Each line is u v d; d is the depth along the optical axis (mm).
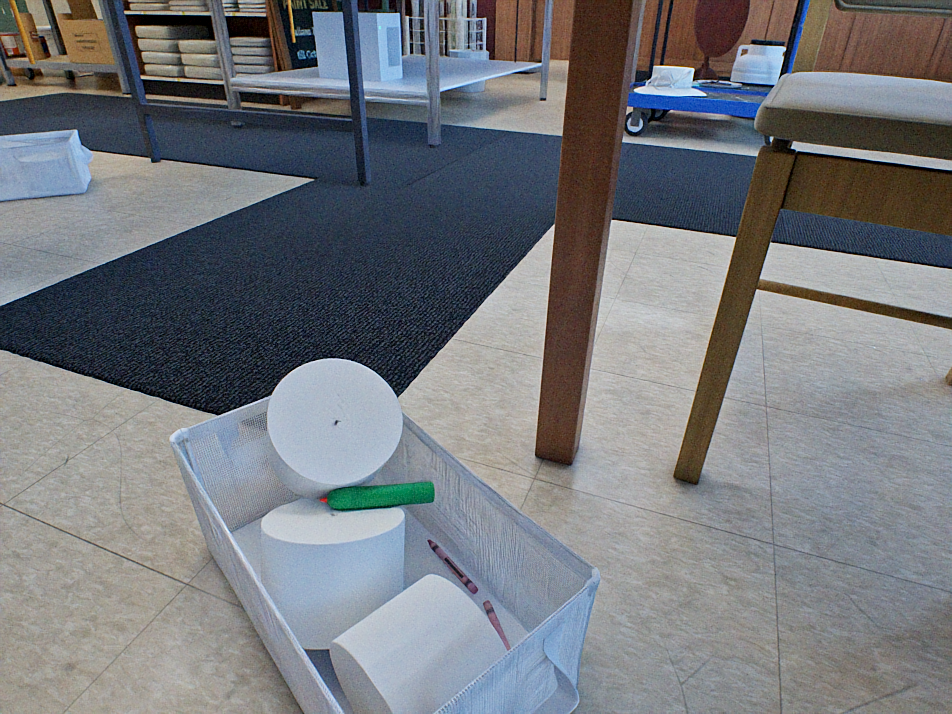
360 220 1645
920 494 764
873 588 635
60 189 1840
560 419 759
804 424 891
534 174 2151
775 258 1499
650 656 563
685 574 647
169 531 678
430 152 2425
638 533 697
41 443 803
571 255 638
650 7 4848
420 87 2510
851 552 678
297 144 2503
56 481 741
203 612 589
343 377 592
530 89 4469
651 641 576
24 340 1031
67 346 1017
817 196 552
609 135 561
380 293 1236
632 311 1209
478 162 2292
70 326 1079
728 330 648
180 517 697
